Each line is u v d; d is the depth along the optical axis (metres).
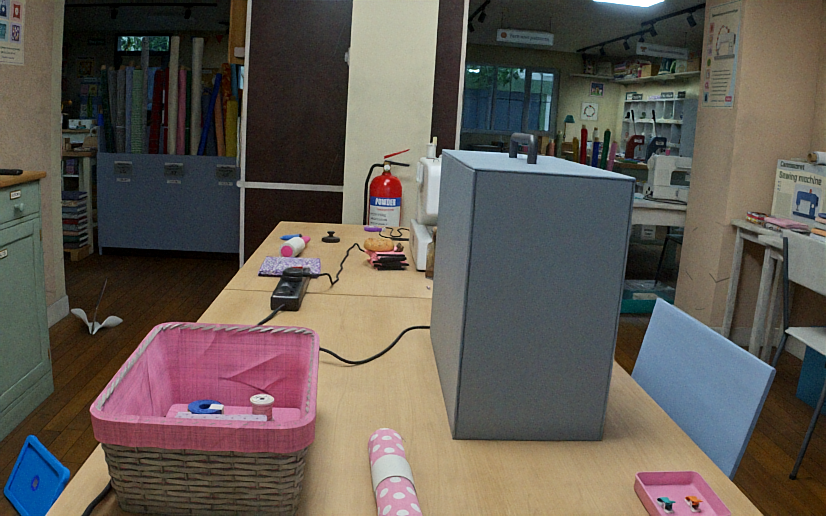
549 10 7.470
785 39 3.361
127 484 0.623
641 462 0.820
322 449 0.816
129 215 4.933
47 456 1.724
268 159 3.417
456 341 0.875
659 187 4.235
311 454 0.801
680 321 1.137
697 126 3.891
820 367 2.781
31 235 2.329
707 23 3.750
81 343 3.100
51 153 3.234
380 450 0.744
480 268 0.821
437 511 0.696
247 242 3.496
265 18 3.273
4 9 2.584
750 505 0.714
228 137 4.923
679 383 1.092
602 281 0.832
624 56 11.347
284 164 3.428
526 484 0.760
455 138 3.461
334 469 0.770
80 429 2.254
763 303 2.957
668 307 1.188
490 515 0.693
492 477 0.773
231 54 3.521
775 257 2.867
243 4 3.521
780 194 3.380
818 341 2.291
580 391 0.861
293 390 0.909
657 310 1.225
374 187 2.933
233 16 3.481
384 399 0.980
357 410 0.936
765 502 2.026
